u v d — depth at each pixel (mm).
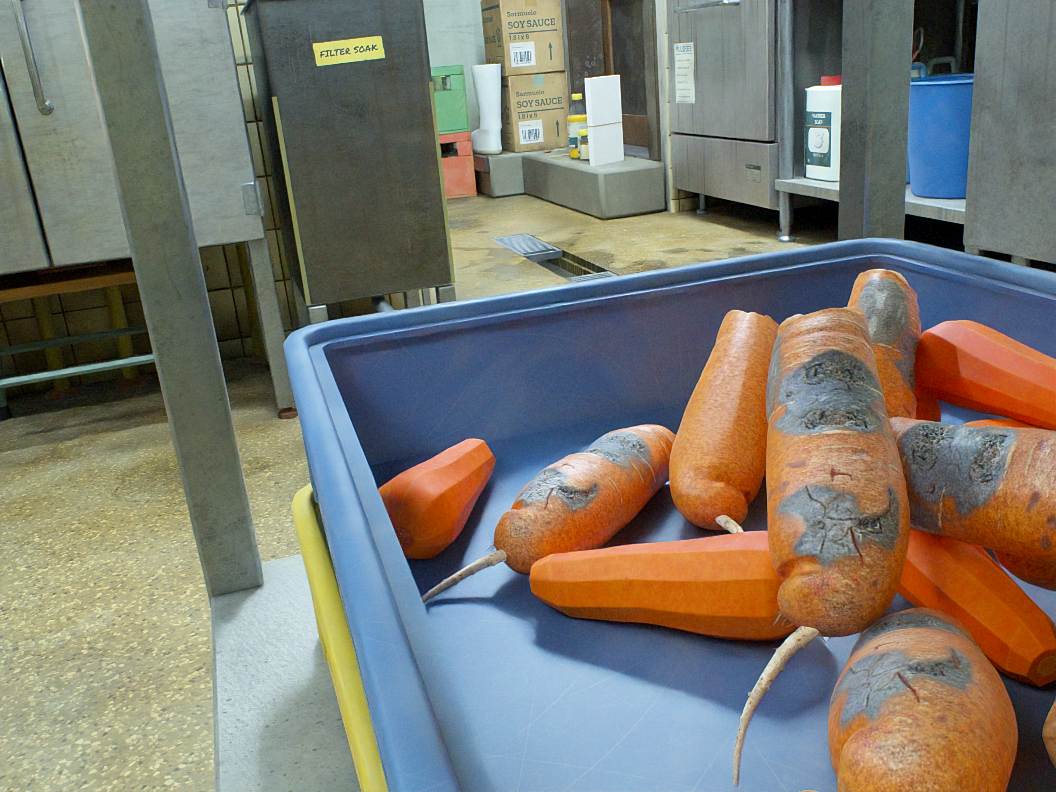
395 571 285
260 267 1450
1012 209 1660
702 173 2806
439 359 560
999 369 447
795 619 303
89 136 1309
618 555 374
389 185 1446
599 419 597
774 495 317
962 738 214
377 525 315
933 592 349
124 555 1130
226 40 1328
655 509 476
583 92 3677
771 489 321
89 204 1333
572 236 2832
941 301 581
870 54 662
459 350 562
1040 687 327
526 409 586
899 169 694
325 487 328
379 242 1467
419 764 194
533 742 322
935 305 587
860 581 293
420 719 207
